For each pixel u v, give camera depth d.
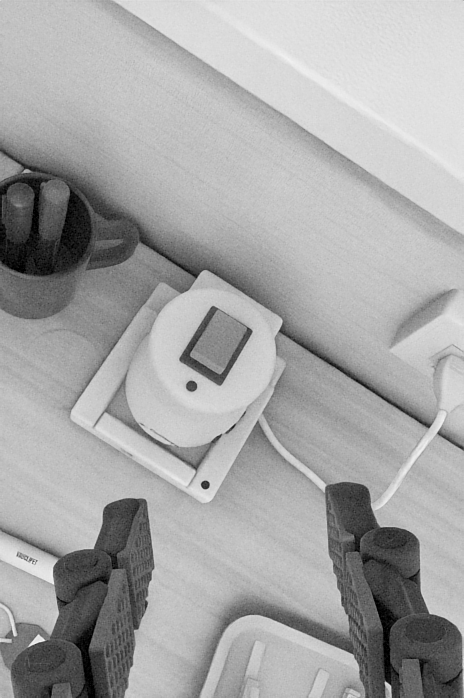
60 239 0.591
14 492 0.599
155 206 0.653
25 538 0.591
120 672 0.206
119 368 0.619
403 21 0.218
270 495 0.649
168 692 0.587
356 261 0.579
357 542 0.231
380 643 0.192
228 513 0.636
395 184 0.222
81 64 0.548
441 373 0.566
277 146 0.518
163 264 0.683
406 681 0.174
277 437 0.665
